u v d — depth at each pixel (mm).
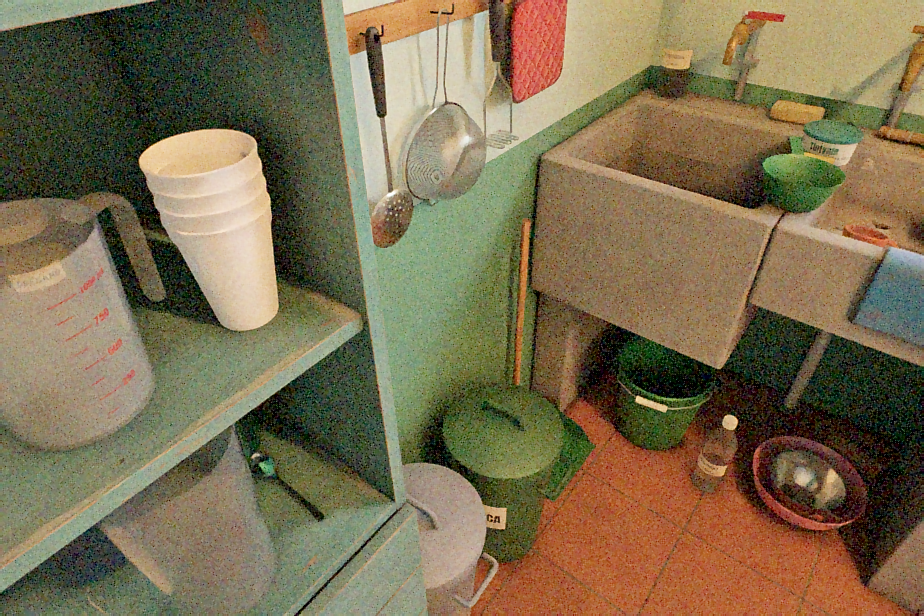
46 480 402
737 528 1591
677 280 1288
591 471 1740
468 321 1415
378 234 959
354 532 686
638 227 1282
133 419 444
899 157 1314
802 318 1152
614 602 1444
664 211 1224
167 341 512
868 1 1329
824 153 1272
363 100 886
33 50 537
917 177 1303
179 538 684
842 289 1077
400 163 1006
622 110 1564
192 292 567
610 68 1502
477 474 1248
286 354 496
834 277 1075
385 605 768
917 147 1353
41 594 636
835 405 1874
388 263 1083
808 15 1412
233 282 480
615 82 1558
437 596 1113
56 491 396
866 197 1386
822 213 1353
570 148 1385
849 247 1039
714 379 1659
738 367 2030
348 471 752
